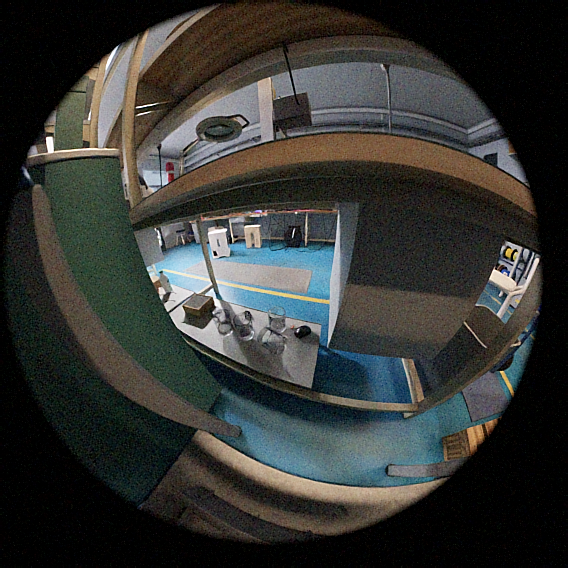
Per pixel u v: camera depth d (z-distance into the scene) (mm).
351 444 258
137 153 422
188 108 258
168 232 3651
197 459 135
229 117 292
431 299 217
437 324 226
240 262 2007
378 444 224
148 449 121
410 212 180
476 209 67
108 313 130
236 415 401
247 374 478
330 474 180
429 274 203
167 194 181
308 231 3060
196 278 1594
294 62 136
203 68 146
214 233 2104
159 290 1049
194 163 3146
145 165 2430
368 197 134
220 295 1229
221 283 1442
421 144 54
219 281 1487
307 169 123
